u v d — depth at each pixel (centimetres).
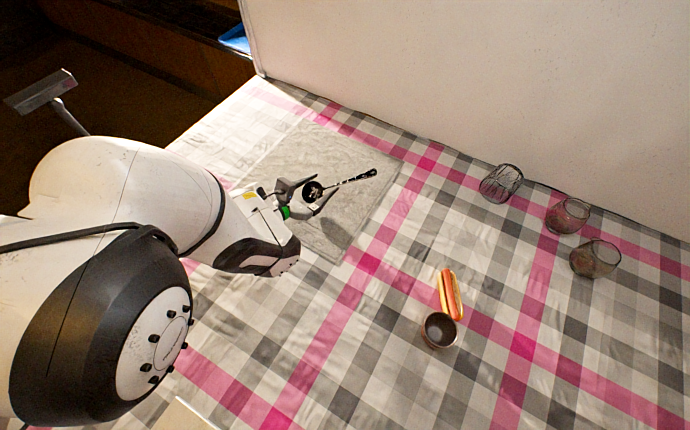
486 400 63.6
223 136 102.3
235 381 64.3
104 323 15.4
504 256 81.3
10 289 15.2
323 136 103.1
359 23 85.3
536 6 63.5
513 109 81.6
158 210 24.8
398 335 70.0
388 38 84.9
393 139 103.5
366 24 84.7
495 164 97.9
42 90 61.6
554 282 77.8
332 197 89.8
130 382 16.8
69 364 14.5
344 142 101.9
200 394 62.9
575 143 80.4
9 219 19.1
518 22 67.2
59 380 14.4
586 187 87.7
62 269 16.5
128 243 19.2
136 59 260.4
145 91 253.3
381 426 60.8
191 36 152.5
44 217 20.2
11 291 15.2
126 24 228.9
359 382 64.8
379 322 71.4
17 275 15.7
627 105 68.5
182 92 253.8
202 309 72.0
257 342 68.4
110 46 266.3
